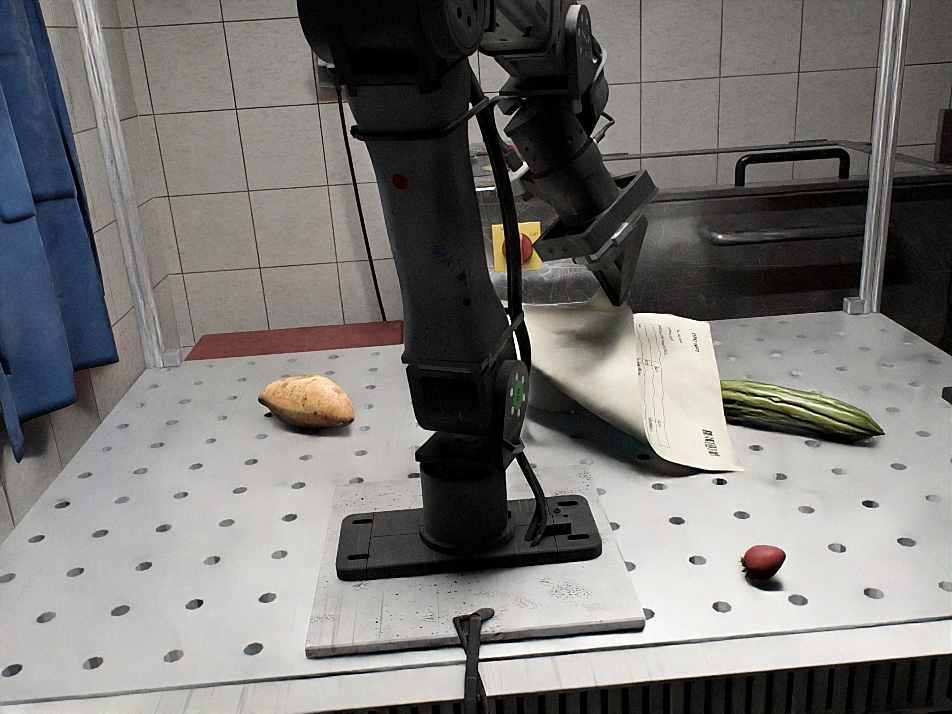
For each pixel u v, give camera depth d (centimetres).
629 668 53.2
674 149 173.0
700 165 161.4
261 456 82.8
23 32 107.2
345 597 59.7
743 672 52.4
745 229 127.5
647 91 168.9
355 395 95.6
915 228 128.9
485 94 167.3
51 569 66.7
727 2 164.3
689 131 172.0
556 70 70.1
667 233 127.0
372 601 59.1
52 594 63.6
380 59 48.8
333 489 75.9
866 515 67.0
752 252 128.7
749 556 59.5
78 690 53.8
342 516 69.8
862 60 169.3
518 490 72.1
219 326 179.7
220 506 74.3
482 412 59.4
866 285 109.8
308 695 52.6
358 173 170.9
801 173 163.0
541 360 81.1
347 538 64.8
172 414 93.7
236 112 165.8
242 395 97.6
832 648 53.8
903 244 129.7
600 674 52.8
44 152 110.3
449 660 54.4
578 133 73.9
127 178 100.2
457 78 49.8
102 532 71.9
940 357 95.9
